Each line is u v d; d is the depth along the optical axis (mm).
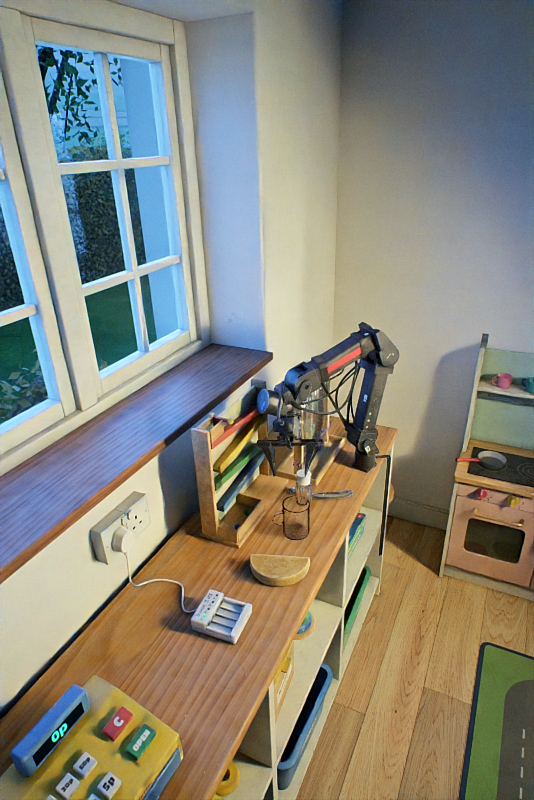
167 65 1360
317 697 1604
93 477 1074
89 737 787
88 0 1084
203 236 1611
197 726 888
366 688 1751
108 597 1160
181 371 1554
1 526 944
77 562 1047
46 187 1072
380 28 1726
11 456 1112
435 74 1713
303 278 1858
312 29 1575
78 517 991
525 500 1866
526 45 1581
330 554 1243
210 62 1379
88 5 1086
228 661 997
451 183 1827
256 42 1314
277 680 1192
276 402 1306
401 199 1921
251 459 1449
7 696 942
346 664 1739
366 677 1787
